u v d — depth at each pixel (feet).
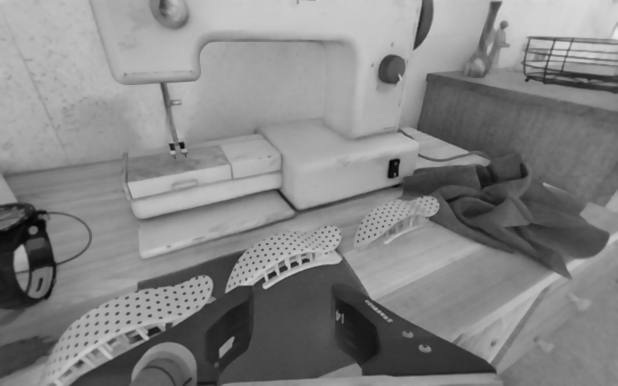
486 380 0.280
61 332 0.746
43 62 1.377
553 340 3.383
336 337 0.473
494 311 0.851
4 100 1.375
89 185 1.383
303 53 1.956
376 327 0.376
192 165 1.059
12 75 1.349
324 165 1.134
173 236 1.015
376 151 1.248
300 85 2.055
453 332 0.782
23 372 0.661
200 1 0.802
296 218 1.206
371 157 1.234
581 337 3.428
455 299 0.875
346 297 0.473
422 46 2.407
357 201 1.334
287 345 0.731
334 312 0.486
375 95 1.247
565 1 3.017
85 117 1.554
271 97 1.995
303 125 1.498
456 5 2.374
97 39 1.430
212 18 0.834
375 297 0.872
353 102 1.242
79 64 1.442
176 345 0.266
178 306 0.685
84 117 1.552
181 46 0.830
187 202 1.077
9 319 0.773
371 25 1.082
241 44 1.748
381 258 1.017
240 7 0.854
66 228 1.104
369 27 1.082
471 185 1.273
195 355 0.314
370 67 1.167
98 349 0.593
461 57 2.683
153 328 0.757
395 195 1.392
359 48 1.112
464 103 2.280
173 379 0.240
